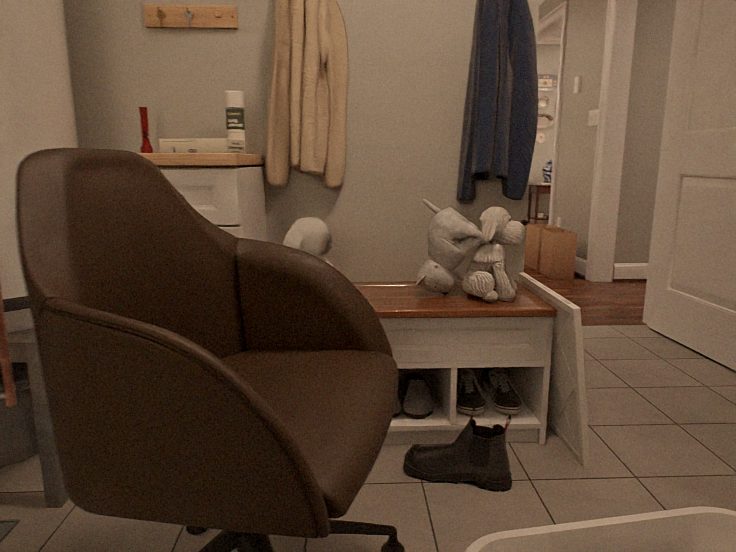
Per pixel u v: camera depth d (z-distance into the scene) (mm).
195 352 632
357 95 1857
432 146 1902
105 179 902
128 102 1831
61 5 1523
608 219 4013
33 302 679
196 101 1839
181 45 1801
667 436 1790
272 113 1768
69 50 1790
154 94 1829
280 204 1921
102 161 912
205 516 670
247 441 639
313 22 1699
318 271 1166
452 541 1294
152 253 982
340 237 1954
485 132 1764
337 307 1157
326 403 908
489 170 1795
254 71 1827
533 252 4591
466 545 1281
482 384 2022
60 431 701
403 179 1921
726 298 2369
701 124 2510
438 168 1919
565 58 4609
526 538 917
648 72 3839
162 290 1008
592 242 4091
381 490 1495
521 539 916
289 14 1758
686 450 1704
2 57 1329
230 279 1175
